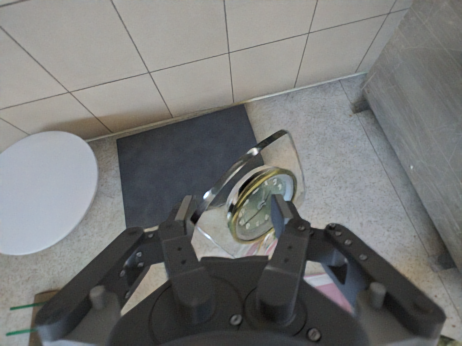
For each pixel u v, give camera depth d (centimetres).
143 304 8.4
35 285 46.4
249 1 35.4
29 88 40.5
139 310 8.1
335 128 52.5
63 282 46.2
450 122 34.6
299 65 50.1
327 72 54.2
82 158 45.3
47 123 49.0
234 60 44.9
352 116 53.2
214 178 49.6
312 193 48.0
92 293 8.8
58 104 45.1
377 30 46.1
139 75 43.2
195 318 7.4
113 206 50.7
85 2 30.7
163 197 49.2
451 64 32.5
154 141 54.0
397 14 43.7
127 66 40.9
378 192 46.9
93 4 31.1
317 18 40.7
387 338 7.6
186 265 9.3
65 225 40.9
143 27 35.4
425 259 42.2
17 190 44.1
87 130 53.9
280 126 53.9
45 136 47.8
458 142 34.1
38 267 47.6
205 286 7.9
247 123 53.5
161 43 38.4
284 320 7.4
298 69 51.1
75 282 9.3
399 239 43.6
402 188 46.8
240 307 8.1
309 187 48.5
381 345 7.4
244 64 46.4
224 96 53.8
